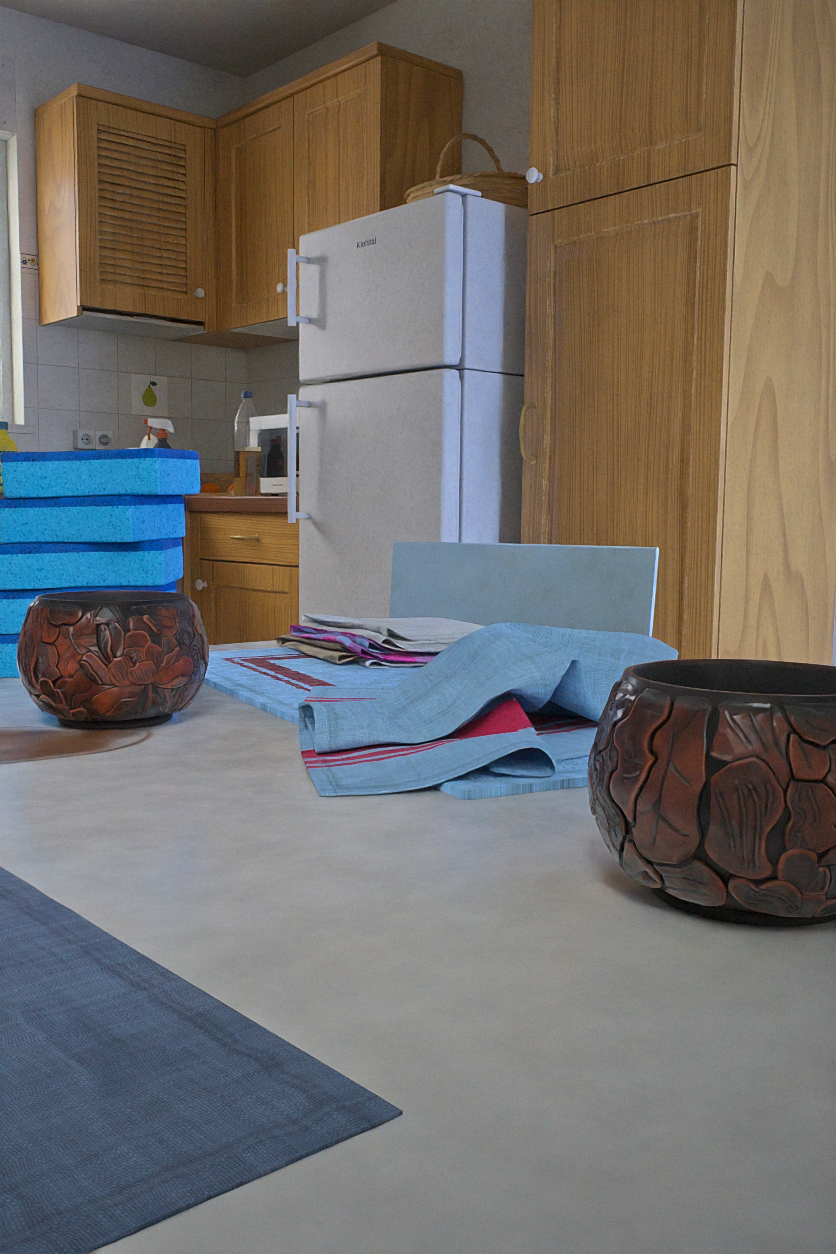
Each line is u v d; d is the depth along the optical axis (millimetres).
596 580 1537
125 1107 197
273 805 402
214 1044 220
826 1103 203
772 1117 198
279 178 3720
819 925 290
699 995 247
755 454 2409
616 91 2474
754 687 343
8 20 3811
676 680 340
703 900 284
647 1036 228
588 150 2544
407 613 1624
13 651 687
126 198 3792
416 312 2749
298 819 384
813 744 270
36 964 257
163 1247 161
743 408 2366
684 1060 218
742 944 277
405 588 1628
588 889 316
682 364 2392
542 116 2635
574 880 324
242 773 450
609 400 2540
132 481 661
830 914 282
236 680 666
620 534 2539
